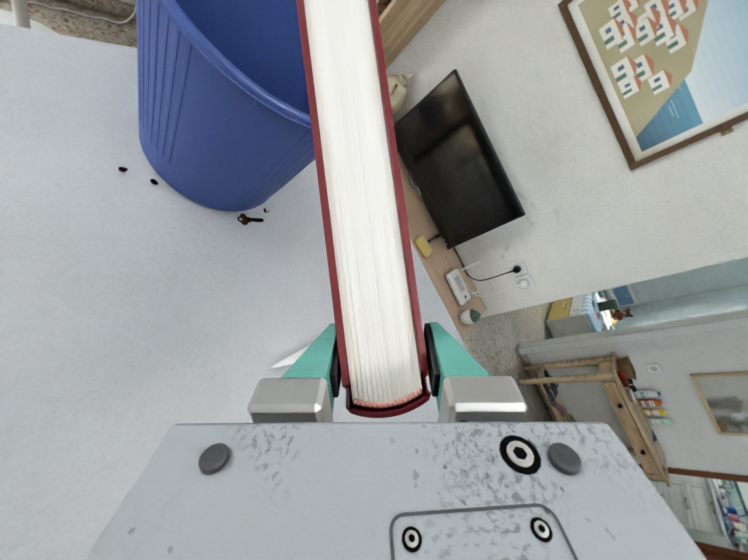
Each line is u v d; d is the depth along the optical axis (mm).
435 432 69
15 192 389
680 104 1089
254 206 590
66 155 436
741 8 948
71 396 367
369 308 108
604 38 1137
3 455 322
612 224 1335
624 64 1132
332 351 105
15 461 326
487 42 1355
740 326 2078
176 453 67
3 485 317
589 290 1485
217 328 501
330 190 111
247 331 532
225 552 52
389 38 1437
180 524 55
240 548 52
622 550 51
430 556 50
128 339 419
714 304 4068
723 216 1135
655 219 1247
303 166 493
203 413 452
